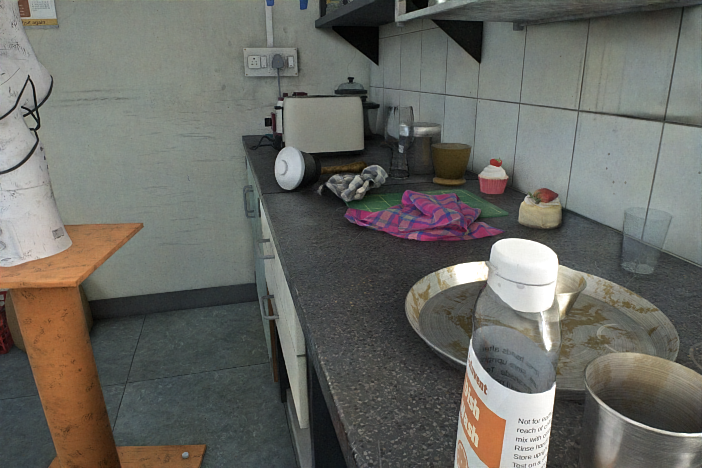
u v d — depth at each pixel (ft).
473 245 2.545
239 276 7.602
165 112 6.547
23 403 5.310
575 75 2.969
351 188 3.346
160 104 6.498
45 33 5.859
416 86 5.452
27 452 4.600
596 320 1.760
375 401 1.351
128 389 5.594
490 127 4.011
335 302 1.933
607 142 2.769
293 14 6.578
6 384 5.635
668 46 2.303
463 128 4.471
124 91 6.325
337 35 6.824
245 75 6.580
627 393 0.986
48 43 5.904
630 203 2.646
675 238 2.380
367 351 1.595
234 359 6.207
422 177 4.144
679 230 2.353
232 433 4.920
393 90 6.195
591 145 2.898
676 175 2.340
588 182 2.955
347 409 1.320
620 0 2.216
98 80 6.197
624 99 2.612
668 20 2.284
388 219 2.819
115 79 6.249
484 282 2.089
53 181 6.438
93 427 3.557
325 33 6.772
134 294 7.243
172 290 7.383
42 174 2.999
